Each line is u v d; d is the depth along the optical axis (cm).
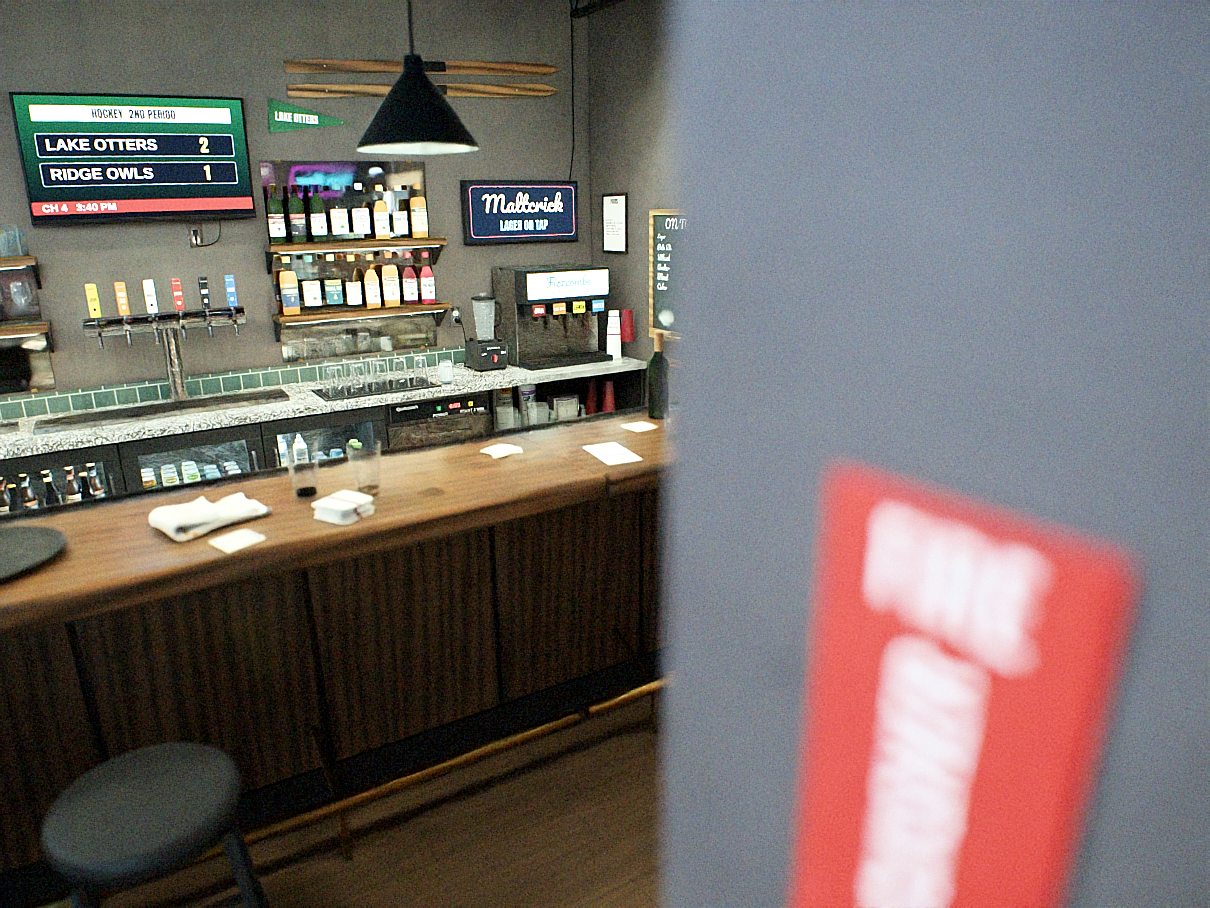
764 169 28.4
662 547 296.9
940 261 23.1
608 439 260.3
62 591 155.0
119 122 350.7
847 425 27.2
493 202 461.9
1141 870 20.7
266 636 224.2
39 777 200.0
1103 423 19.9
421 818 242.6
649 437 262.0
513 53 450.7
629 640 299.7
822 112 25.8
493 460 239.9
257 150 393.3
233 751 227.1
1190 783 19.3
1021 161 20.5
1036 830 23.0
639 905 210.5
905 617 26.1
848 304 26.3
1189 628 18.8
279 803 238.8
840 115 25.2
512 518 206.7
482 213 460.0
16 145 339.9
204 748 159.1
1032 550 21.8
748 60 28.1
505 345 453.5
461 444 261.3
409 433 409.8
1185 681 19.1
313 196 401.5
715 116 30.1
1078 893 22.5
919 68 22.5
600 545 280.9
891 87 23.4
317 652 235.2
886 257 24.7
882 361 25.5
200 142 370.4
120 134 352.1
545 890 215.7
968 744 24.7
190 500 209.1
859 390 26.5
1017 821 23.6
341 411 385.6
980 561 23.3
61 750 201.4
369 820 241.7
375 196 429.6
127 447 338.5
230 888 215.7
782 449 30.2
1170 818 19.9
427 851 229.6
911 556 25.5
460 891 215.5
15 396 363.4
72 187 347.4
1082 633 20.9
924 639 25.5
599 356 475.0
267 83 387.9
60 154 341.7
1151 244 18.2
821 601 29.8
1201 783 19.1
